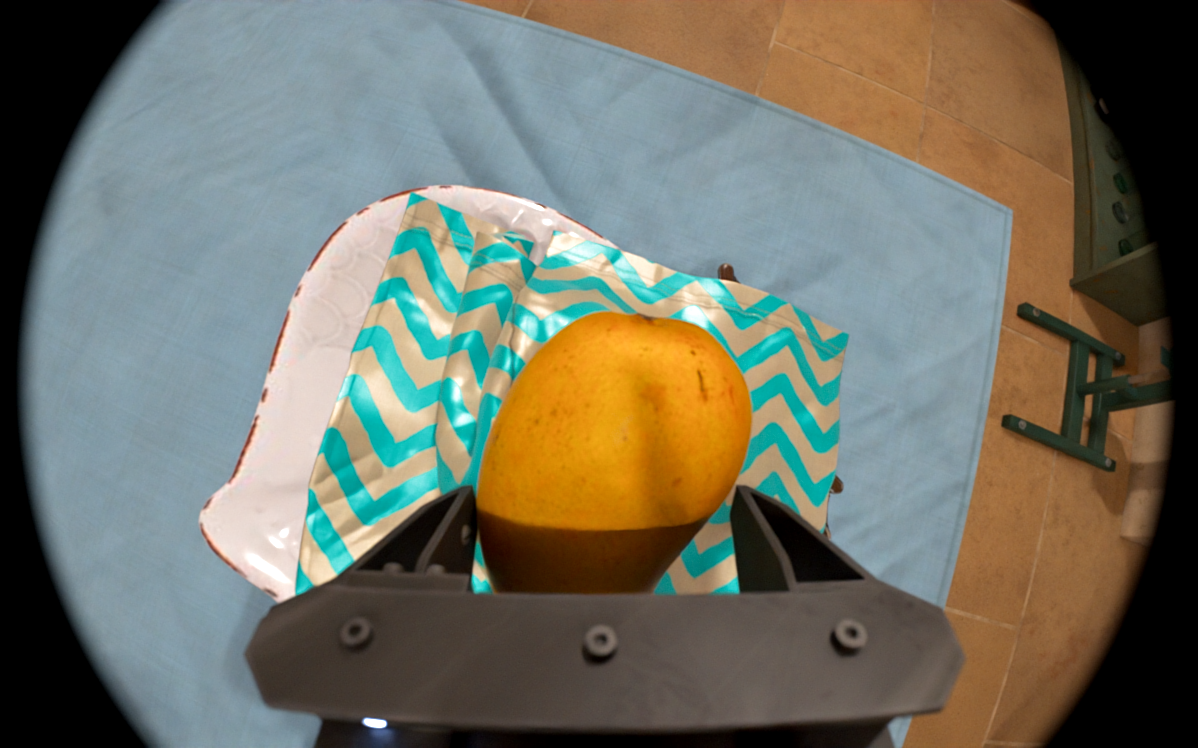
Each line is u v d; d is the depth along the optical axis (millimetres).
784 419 315
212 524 225
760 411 311
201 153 344
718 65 1313
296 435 252
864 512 331
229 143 346
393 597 80
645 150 365
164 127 346
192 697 281
